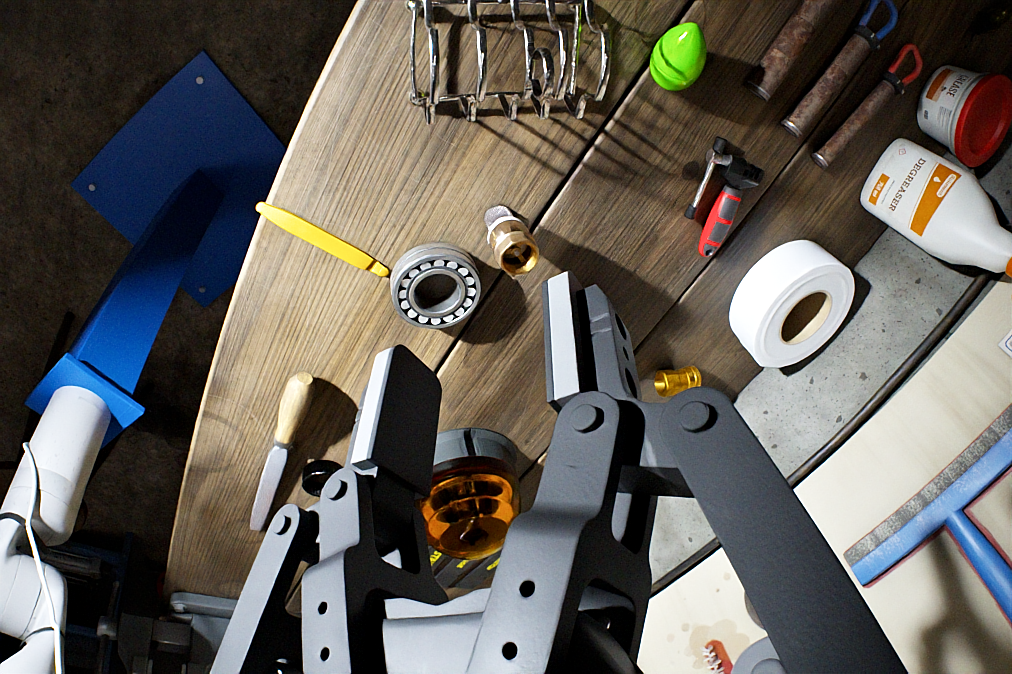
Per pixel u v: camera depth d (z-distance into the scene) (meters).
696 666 0.594
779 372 0.664
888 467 0.484
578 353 0.100
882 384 0.534
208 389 0.473
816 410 0.601
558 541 0.069
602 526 0.074
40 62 0.835
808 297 0.590
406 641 0.077
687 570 0.686
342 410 0.535
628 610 0.082
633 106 0.399
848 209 0.532
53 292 1.190
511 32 0.340
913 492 0.451
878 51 0.405
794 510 0.058
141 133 1.017
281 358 0.473
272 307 0.436
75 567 1.693
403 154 0.381
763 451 0.065
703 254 0.500
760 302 0.532
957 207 0.402
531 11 0.333
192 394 1.554
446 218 0.426
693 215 0.468
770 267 0.532
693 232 0.499
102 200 1.080
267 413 0.512
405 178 0.394
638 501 0.092
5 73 0.813
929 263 0.514
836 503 0.523
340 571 0.086
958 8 0.383
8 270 1.100
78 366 0.548
